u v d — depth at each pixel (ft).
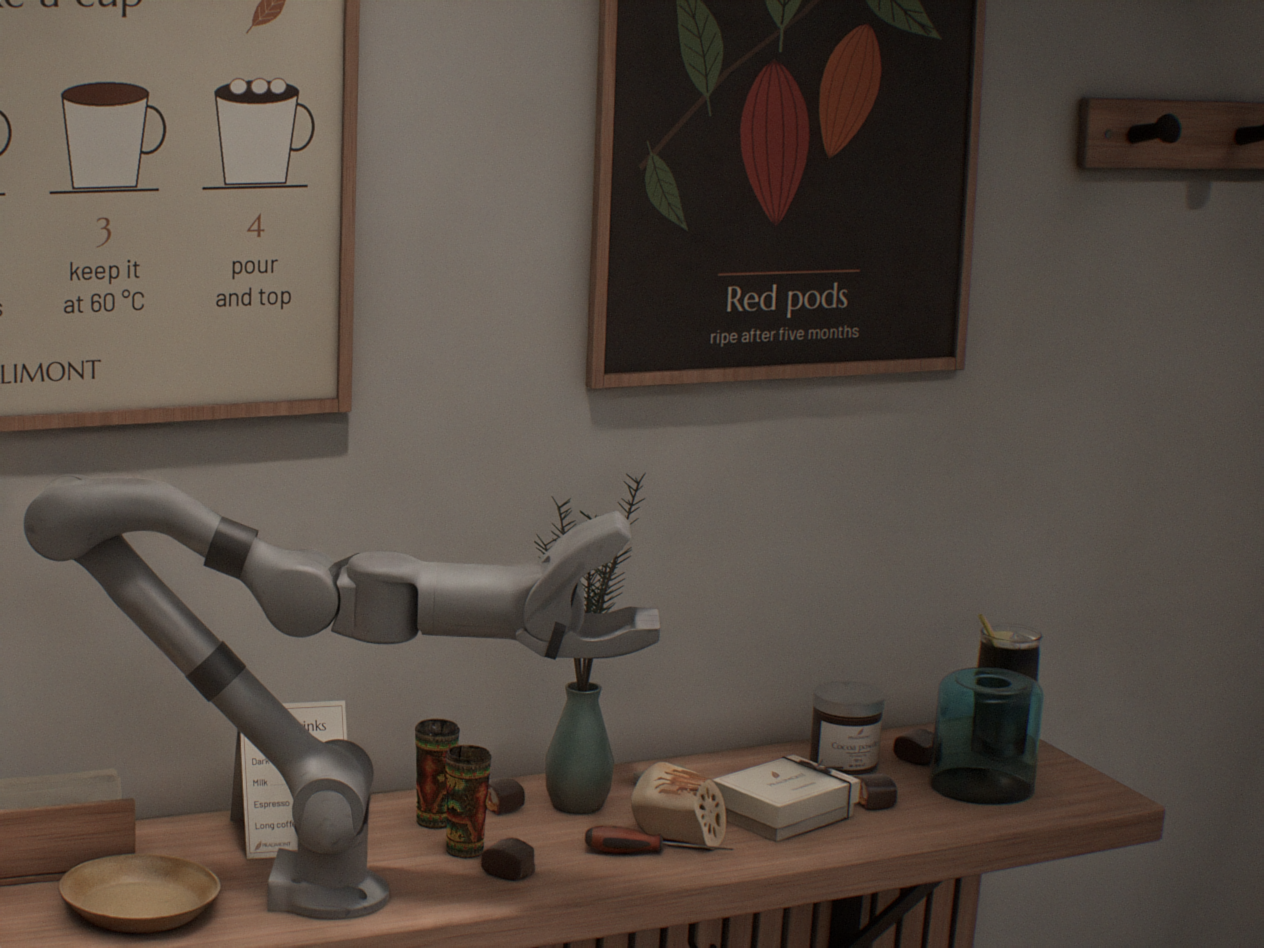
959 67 8.119
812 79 7.920
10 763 7.474
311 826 6.827
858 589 8.476
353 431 7.639
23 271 7.113
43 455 7.290
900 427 8.387
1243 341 8.890
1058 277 8.497
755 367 8.066
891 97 8.046
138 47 7.084
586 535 6.707
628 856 7.426
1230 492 9.032
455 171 7.564
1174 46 8.469
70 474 6.970
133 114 7.125
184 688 7.629
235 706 6.903
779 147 7.932
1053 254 8.467
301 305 7.453
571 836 7.587
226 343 7.393
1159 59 8.456
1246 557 9.139
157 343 7.313
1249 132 8.499
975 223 8.314
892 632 8.574
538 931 7.029
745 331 8.041
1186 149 8.513
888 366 8.257
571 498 7.974
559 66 7.610
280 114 7.289
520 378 7.807
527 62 7.568
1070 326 8.565
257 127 7.272
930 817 7.765
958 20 8.076
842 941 8.728
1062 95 8.332
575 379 7.880
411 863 7.347
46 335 7.183
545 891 7.146
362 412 7.635
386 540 7.766
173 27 7.108
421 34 7.420
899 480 8.436
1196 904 9.473
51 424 7.230
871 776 7.890
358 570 6.768
